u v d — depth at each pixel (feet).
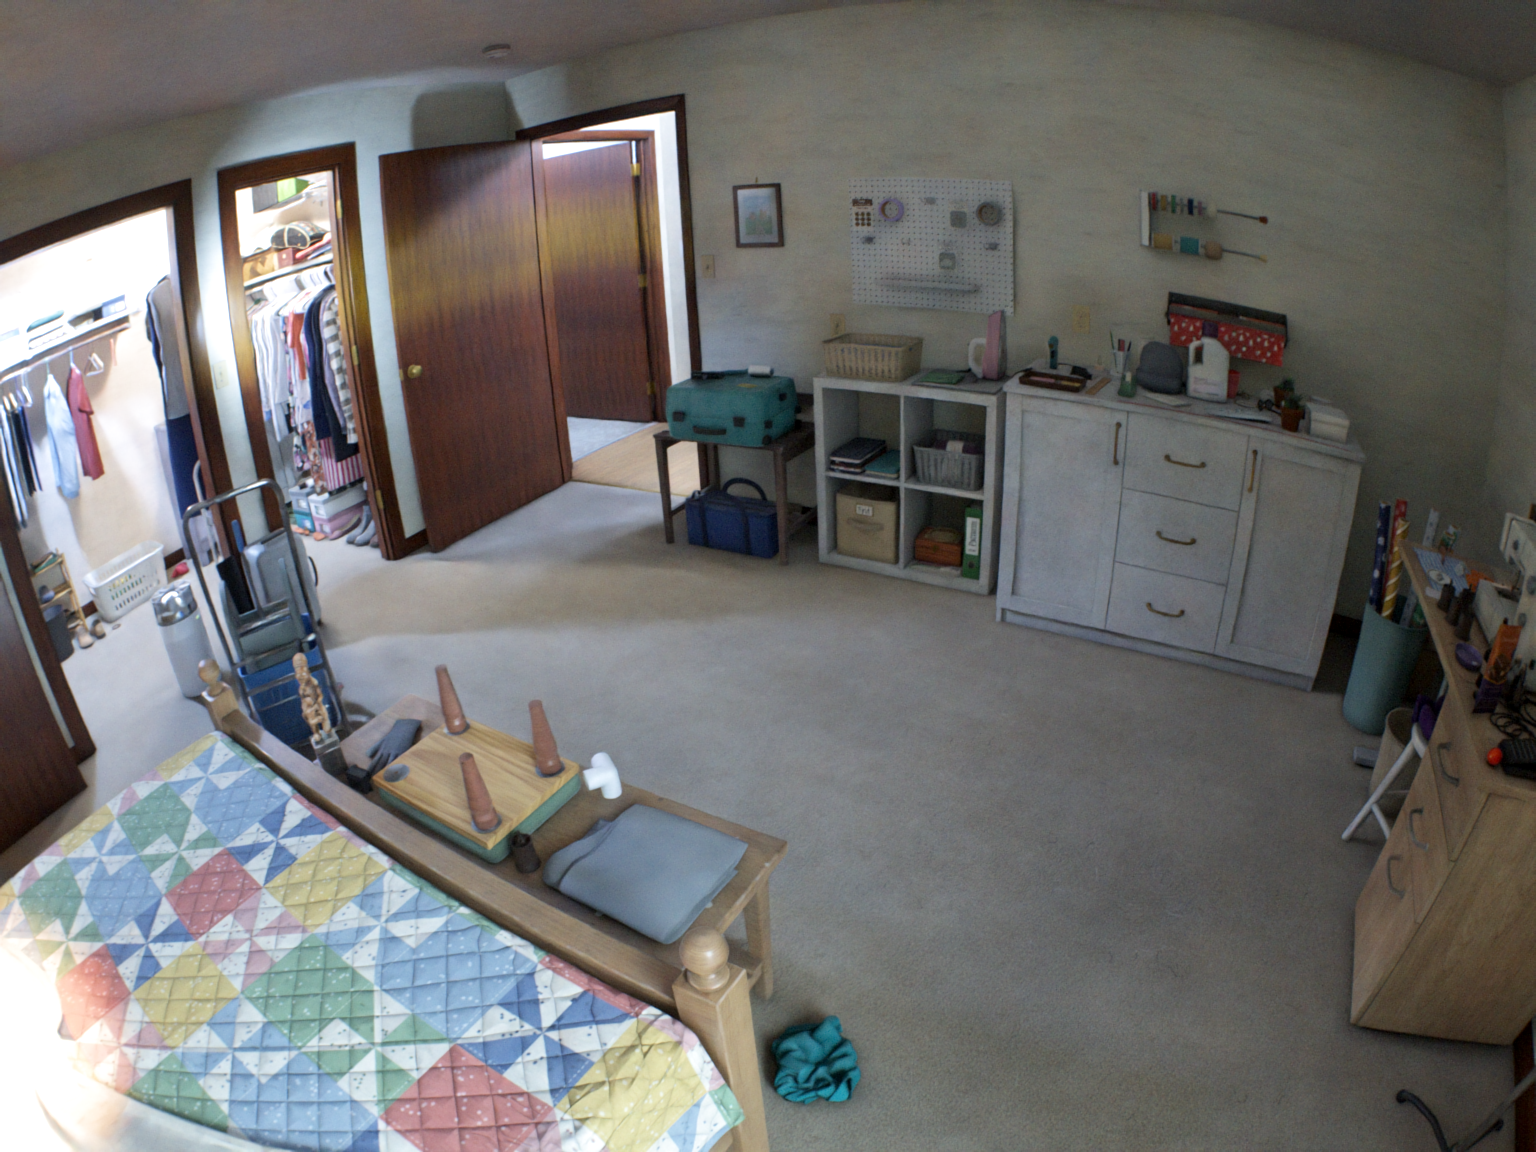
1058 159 8.824
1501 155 5.325
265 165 8.662
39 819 6.907
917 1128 4.618
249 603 10.551
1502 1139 3.055
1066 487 9.031
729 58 10.137
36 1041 2.505
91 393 11.311
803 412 12.430
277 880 3.994
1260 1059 4.549
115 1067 2.619
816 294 11.426
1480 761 3.466
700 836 4.891
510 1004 3.385
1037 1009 5.370
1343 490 7.221
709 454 13.381
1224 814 6.891
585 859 4.725
